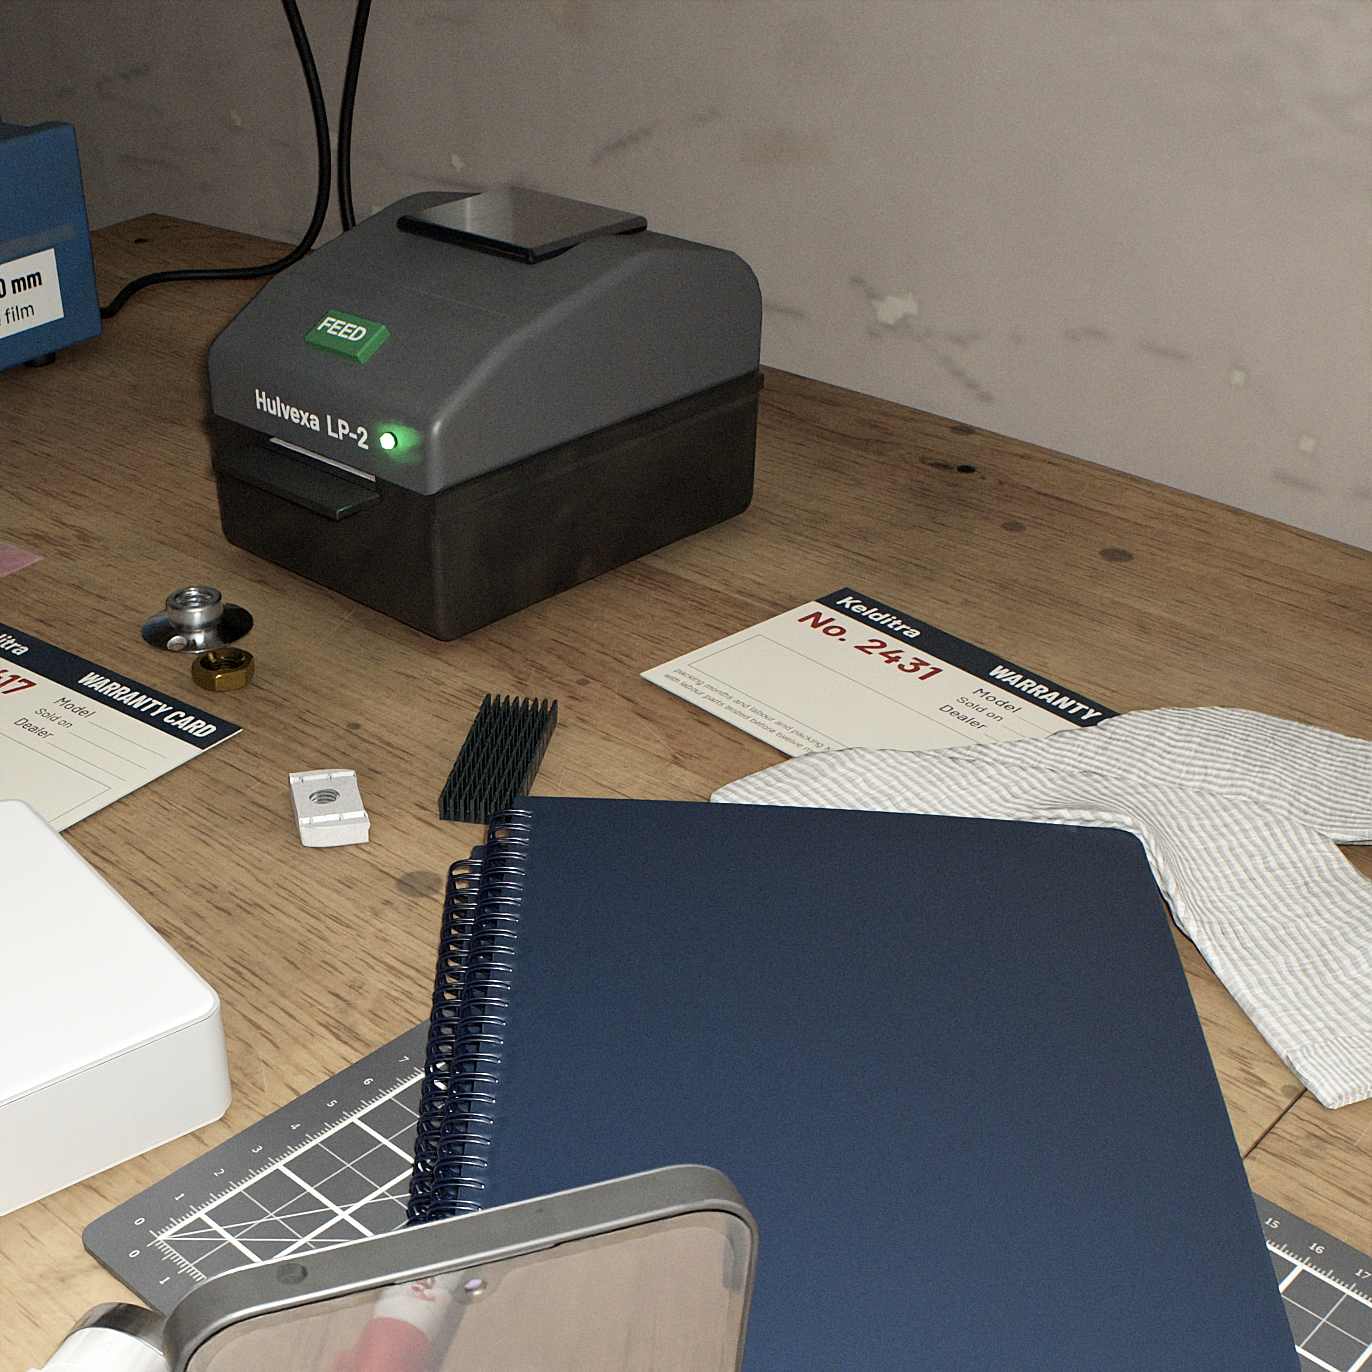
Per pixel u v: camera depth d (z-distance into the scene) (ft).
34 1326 1.476
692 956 1.603
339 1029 1.731
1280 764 1.925
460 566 2.197
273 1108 1.654
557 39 2.981
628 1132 1.441
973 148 2.542
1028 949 1.588
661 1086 1.478
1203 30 2.208
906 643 2.206
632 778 2.025
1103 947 1.587
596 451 2.246
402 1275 0.747
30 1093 1.503
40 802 2.057
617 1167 1.412
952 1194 1.367
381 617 2.355
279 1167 1.580
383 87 3.324
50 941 1.652
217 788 2.067
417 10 3.166
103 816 2.041
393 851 1.948
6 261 3.027
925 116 2.570
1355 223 2.193
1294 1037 1.599
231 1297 0.745
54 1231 1.556
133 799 2.063
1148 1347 1.243
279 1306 0.740
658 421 2.291
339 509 2.164
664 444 2.319
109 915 1.675
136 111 3.871
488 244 2.194
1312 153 2.188
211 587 2.357
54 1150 1.550
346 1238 1.511
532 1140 1.442
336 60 3.373
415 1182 1.490
